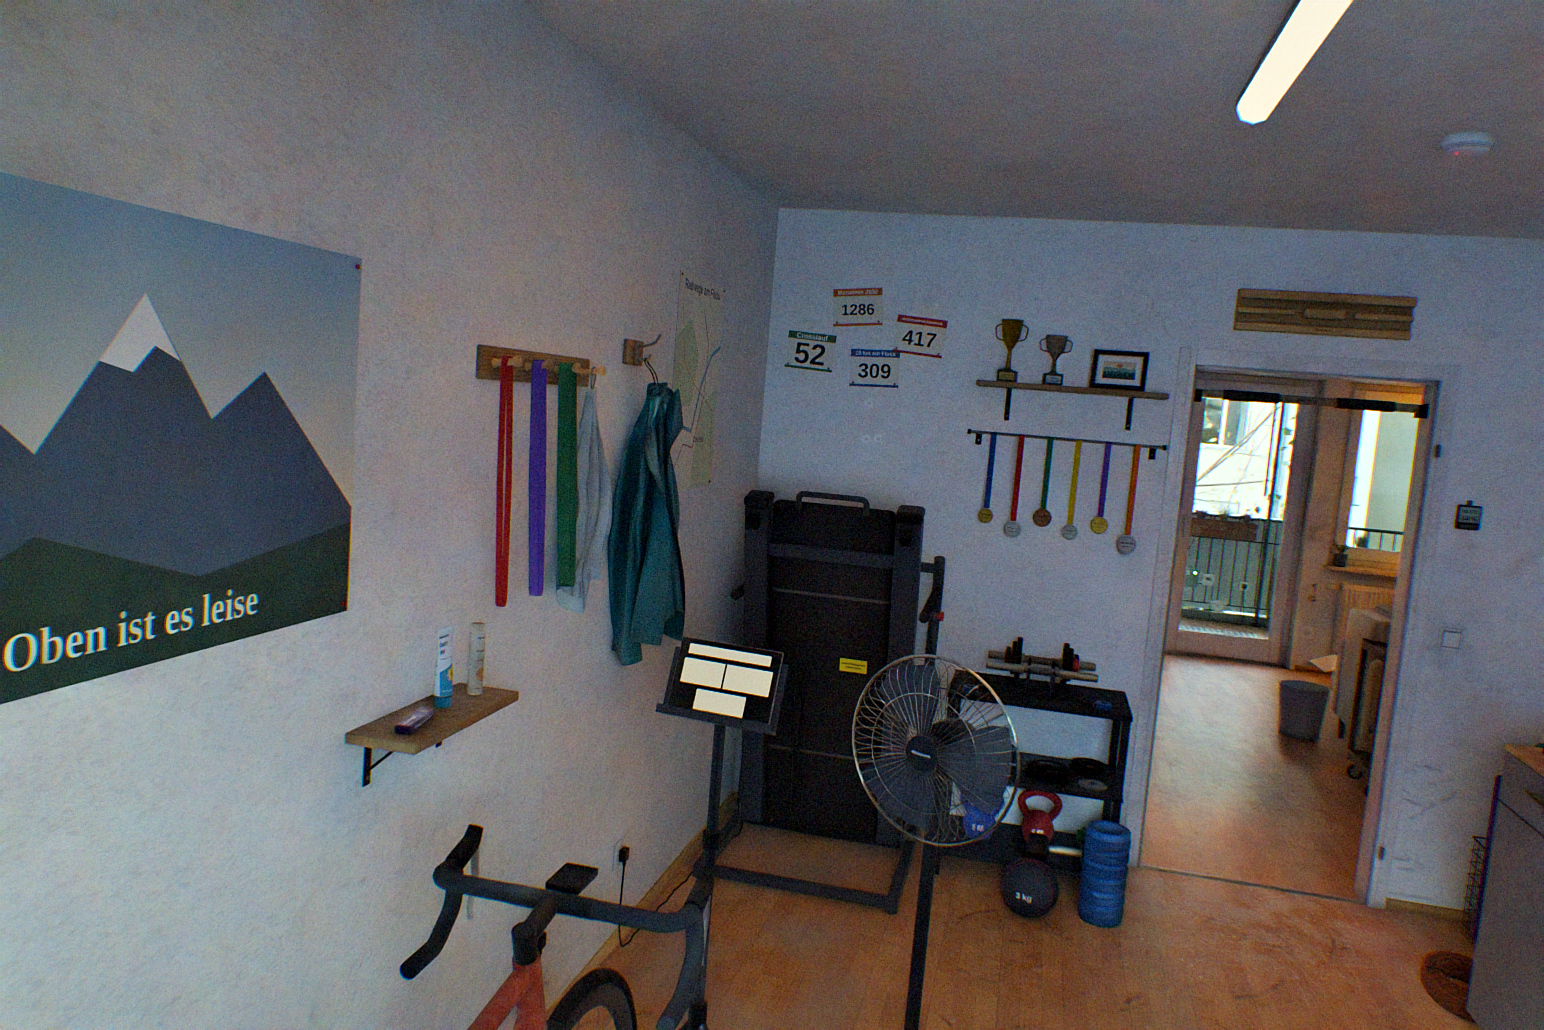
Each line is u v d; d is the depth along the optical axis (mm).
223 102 1555
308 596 1848
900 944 3676
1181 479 4319
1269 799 5465
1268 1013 3425
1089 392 4216
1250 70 2417
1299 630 8591
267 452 1714
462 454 2297
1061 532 4455
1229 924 4028
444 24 2071
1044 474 4386
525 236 2468
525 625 2670
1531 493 4058
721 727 2532
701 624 4130
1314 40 2042
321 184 1777
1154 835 4853
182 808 1617
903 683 2513
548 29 2474
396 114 1954
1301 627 8578
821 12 2274
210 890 1693
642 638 3121
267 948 1841
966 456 4519
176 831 1610
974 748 2414
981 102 2831
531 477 2498
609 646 3229
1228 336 4255
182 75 1479
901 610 3999
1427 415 4153
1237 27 2170
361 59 1843
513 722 2660
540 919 1674
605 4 2330
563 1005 1823
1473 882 4109
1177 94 2631
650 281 3252
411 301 2058
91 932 1477
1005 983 3478
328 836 1975
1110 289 4340
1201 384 8713
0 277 1252
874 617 4055
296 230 1730
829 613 4094
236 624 1685
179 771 1604
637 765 3581
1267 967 3723
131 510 1467
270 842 1820
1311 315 4136
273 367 1707
